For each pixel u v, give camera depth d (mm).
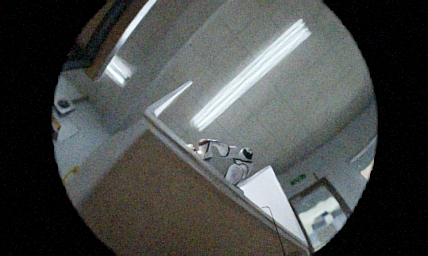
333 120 2660
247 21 2044
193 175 524
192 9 1794
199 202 639
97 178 238
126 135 363
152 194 625
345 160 2266
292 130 2755
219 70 2339
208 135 2816
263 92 2473
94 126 2327
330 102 2517
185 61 2288
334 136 2766
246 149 1277
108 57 468
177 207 656
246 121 2690
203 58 2267
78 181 206
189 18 1840
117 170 574
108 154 288
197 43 2180
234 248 819
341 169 2223
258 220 633
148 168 564
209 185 543
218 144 1226
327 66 2265
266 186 1581
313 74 2329
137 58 2263
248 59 2266
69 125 1934
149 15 2006
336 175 2226
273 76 2364
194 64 2306
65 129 1837
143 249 869
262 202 1464
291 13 1969
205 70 2341
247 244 798
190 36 1934
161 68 2108
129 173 578
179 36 1934
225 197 569
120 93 2257
